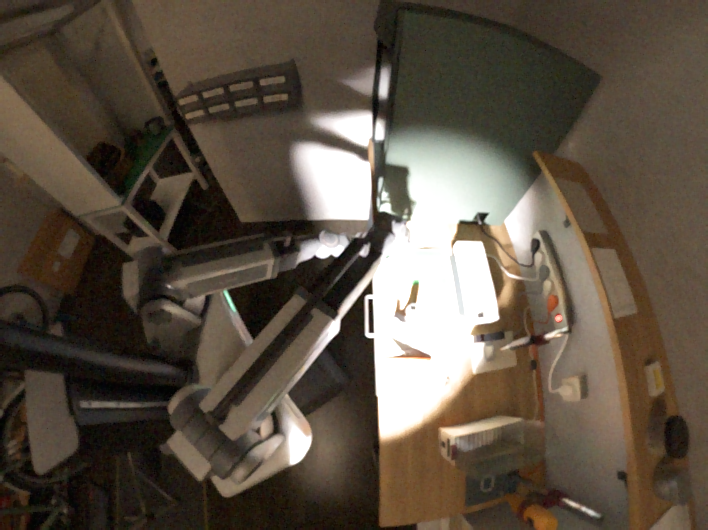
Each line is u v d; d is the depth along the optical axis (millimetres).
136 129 1164
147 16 443
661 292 250
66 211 1377
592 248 332
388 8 368
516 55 322
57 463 113
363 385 1311
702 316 159
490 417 582
